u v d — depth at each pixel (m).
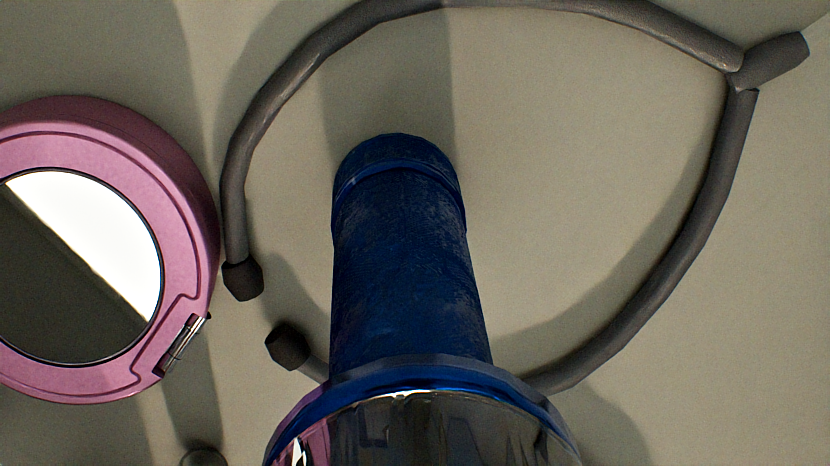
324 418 0.132
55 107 0.229
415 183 0.219
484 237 0.254
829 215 0.254
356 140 0.244
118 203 0.229
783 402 0.274
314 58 0.230
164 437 0.272
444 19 0.234
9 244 0.232
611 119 0.244
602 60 0.239
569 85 0.241
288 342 0.254
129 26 0.233
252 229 0.251
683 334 0.265
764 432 0.277
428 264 0.185
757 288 0.261
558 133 0.245
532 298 0.260
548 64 0.239
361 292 0.181
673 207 0.252
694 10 0.235
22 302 0.237
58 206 0.229
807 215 0.254
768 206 0.253
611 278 0.259
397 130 0.244
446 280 0.182
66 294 0.237
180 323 0.240
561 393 0.270
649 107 0.243
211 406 0.269
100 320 0.239
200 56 0.236
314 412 0.136
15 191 0.227
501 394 0.134
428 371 0.136
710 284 0.260
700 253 0.257
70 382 0.245
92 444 0.272
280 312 0.260
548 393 0.263
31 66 0.235
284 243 0.253
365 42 0.236
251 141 0.237
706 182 0.246
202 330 0.261
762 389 0.272
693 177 0.250
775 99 0.243
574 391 0.270
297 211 0.250
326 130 0.243
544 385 0.262
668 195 0.251
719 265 0.258
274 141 0.244
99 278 0.235
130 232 0.231
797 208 0.253
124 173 0.226
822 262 0.259
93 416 0.269
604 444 0.276
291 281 0.257
